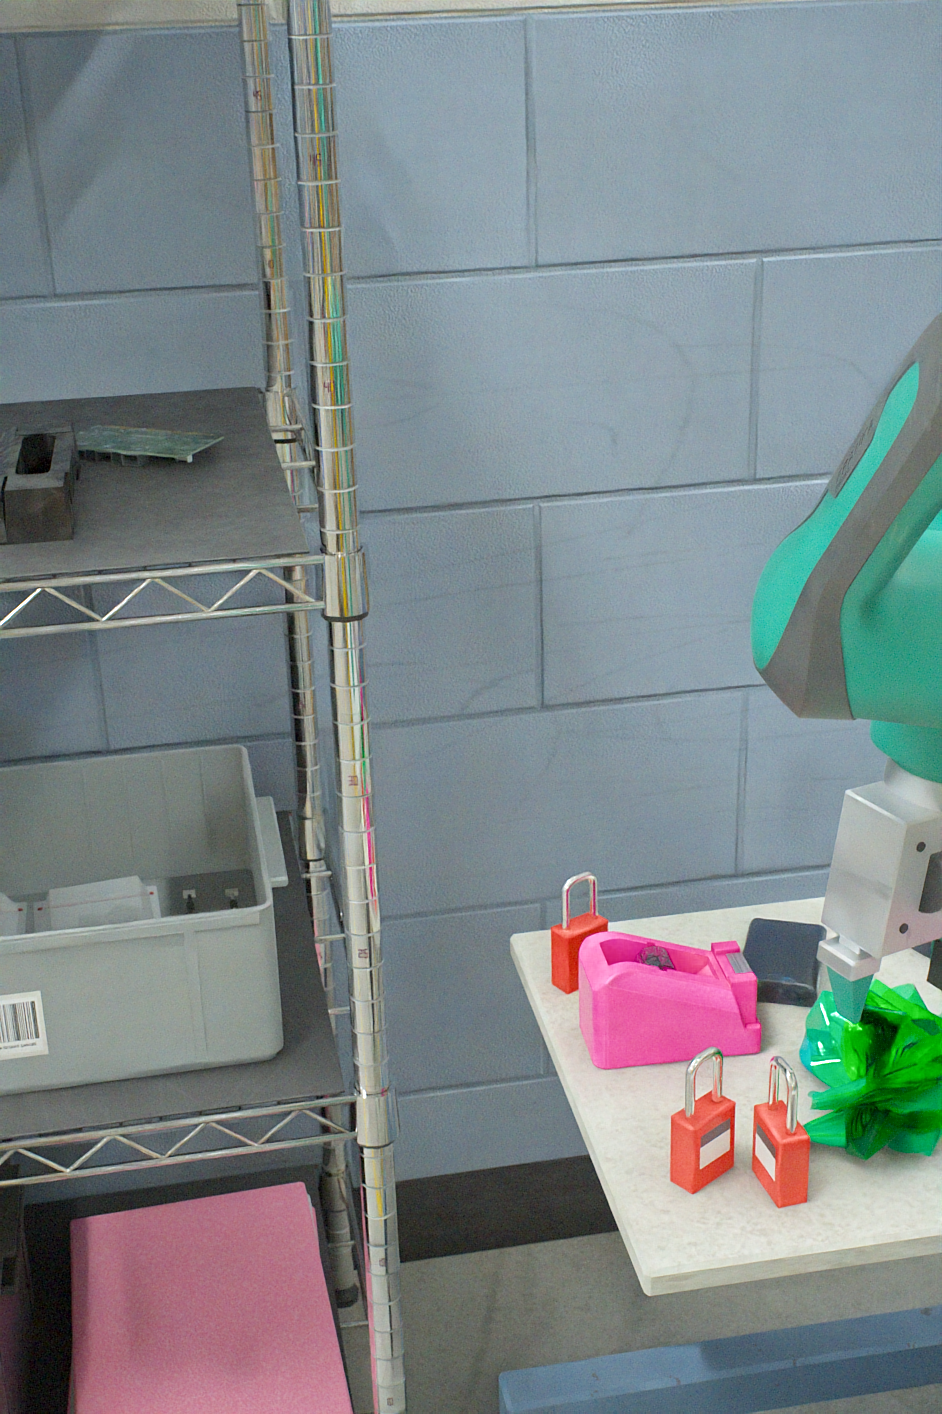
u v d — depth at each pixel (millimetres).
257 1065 1304
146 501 1227
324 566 1119
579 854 1794
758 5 1519
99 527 1176
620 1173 1072
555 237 1561
